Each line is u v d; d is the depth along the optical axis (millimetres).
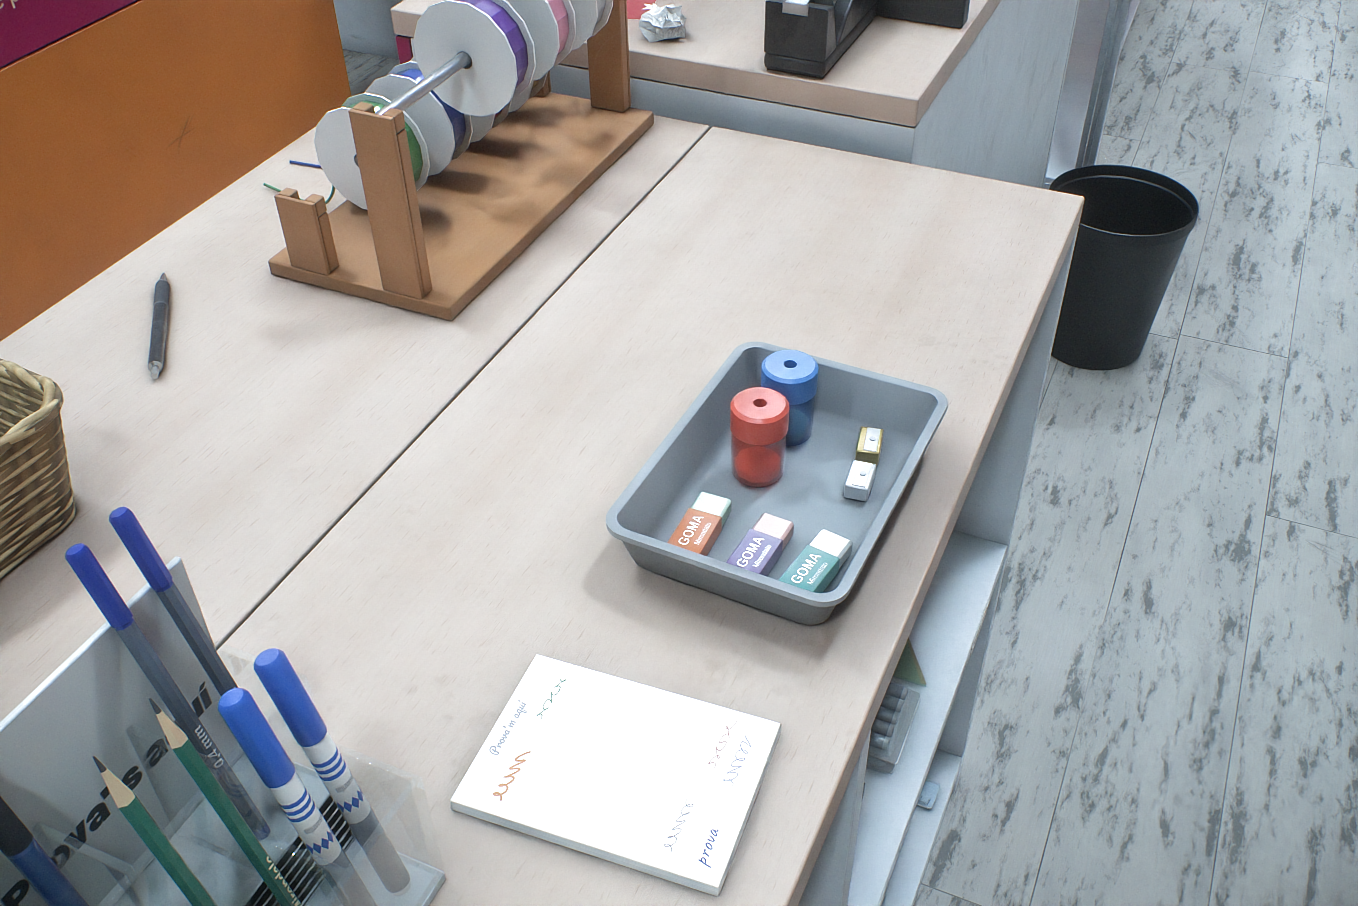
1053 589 1899
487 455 837
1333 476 2083
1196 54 3369
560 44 1011
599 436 850
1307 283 2522
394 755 655
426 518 791
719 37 1234
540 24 988
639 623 722
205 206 1095
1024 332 936
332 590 745
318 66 2596
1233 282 2528
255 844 507
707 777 633
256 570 759
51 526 774
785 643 709
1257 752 1670
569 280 998
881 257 1018
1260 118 3078
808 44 1138
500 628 721
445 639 715
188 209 2365
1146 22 3539
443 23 944
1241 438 2160
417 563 761
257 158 2500
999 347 922
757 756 642
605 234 1051
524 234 1026
